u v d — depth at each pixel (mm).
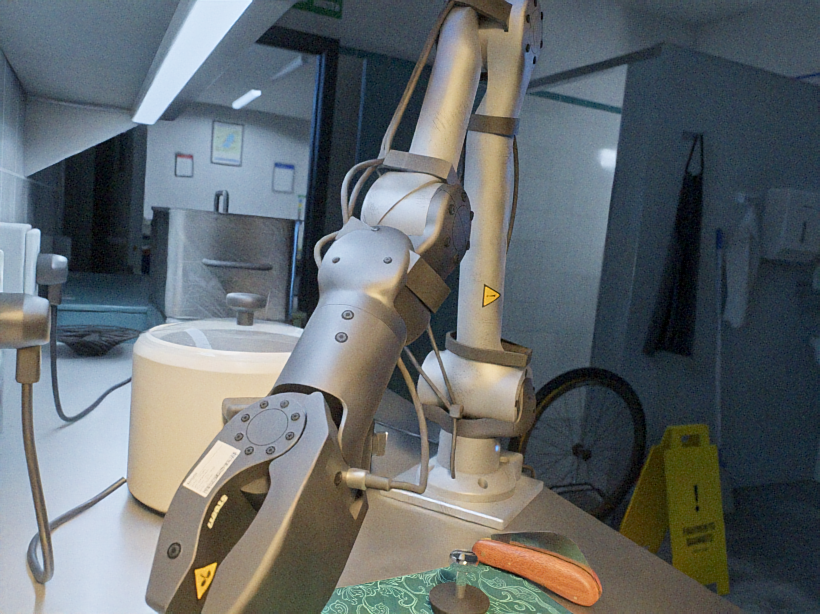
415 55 3879
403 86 3623
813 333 3677
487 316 669
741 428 3531
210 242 976
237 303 626
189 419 559
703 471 2429
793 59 4084
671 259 2986
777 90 3298
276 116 10509
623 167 3149
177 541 333
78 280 1834
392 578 528
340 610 476
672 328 3194
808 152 3457
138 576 497
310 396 373
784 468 3732
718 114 3153
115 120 1185
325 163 3729
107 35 683
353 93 3746
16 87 974
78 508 583
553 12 4233
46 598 458
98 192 3267
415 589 515
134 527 572
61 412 793
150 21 617
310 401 371
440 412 696
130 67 830
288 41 3552
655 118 2994
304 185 10849
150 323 1185
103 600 463
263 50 6590
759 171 3323
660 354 3207
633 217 3078
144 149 2408
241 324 639
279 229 1016
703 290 3271
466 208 515
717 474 2466
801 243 3334
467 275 665
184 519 338
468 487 674
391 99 3600
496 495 676
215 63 762
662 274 3049
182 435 561
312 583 352
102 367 1120
